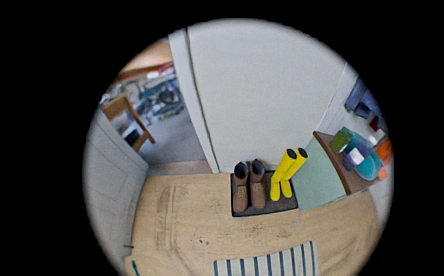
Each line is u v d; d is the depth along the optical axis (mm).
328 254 388
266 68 201
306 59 133
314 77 185
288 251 464
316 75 175
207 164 853
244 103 334
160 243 474
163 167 849
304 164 572
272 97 304
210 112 361
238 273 404
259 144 550
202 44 113
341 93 185
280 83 246
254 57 168
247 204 623
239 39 110
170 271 364
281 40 95
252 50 145
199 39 94
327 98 245
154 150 1023
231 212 609
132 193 573
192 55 141
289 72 199
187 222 588
